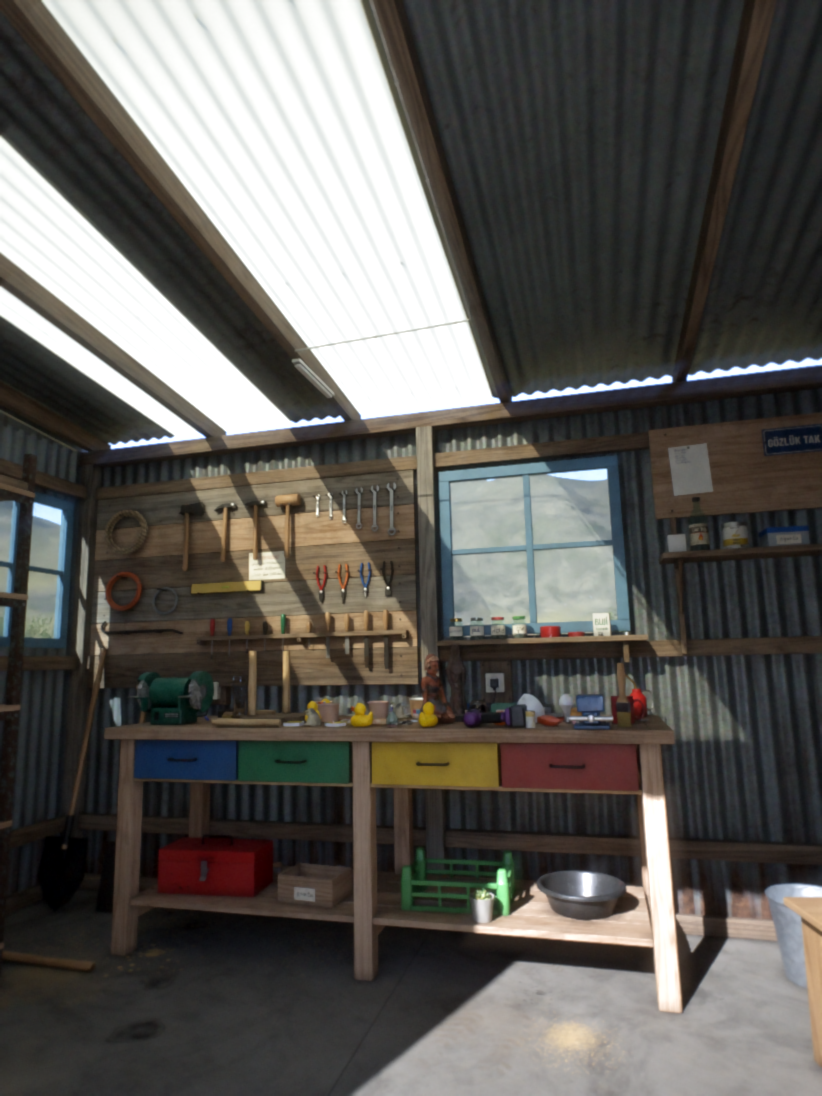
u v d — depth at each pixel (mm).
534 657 3125
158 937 2905
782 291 2677
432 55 1738
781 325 2873
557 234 2364
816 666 2879
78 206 2232
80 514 3875
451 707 2813
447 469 3444
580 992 2346
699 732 2960
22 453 3524
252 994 2382
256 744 2702
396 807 3056
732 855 2797
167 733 2767
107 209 2245
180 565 3659
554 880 2662
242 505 3616
